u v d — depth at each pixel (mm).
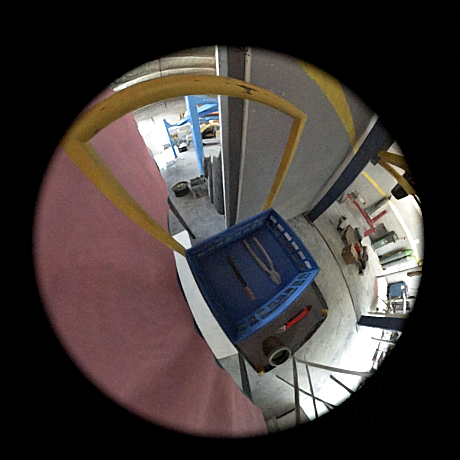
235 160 300
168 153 4676
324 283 946
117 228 106
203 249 308
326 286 919
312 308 259
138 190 210
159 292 183
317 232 1336
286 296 238
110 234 88
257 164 344
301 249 268
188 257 247
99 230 65
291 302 187
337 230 1342
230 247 389
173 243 230
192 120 718
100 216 67
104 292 52
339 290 837
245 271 346
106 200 78
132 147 134
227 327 178
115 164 90
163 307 160
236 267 354
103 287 54
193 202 1653
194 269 234
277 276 316
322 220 1469
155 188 327
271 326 253
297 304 279
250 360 188
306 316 249
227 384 91
